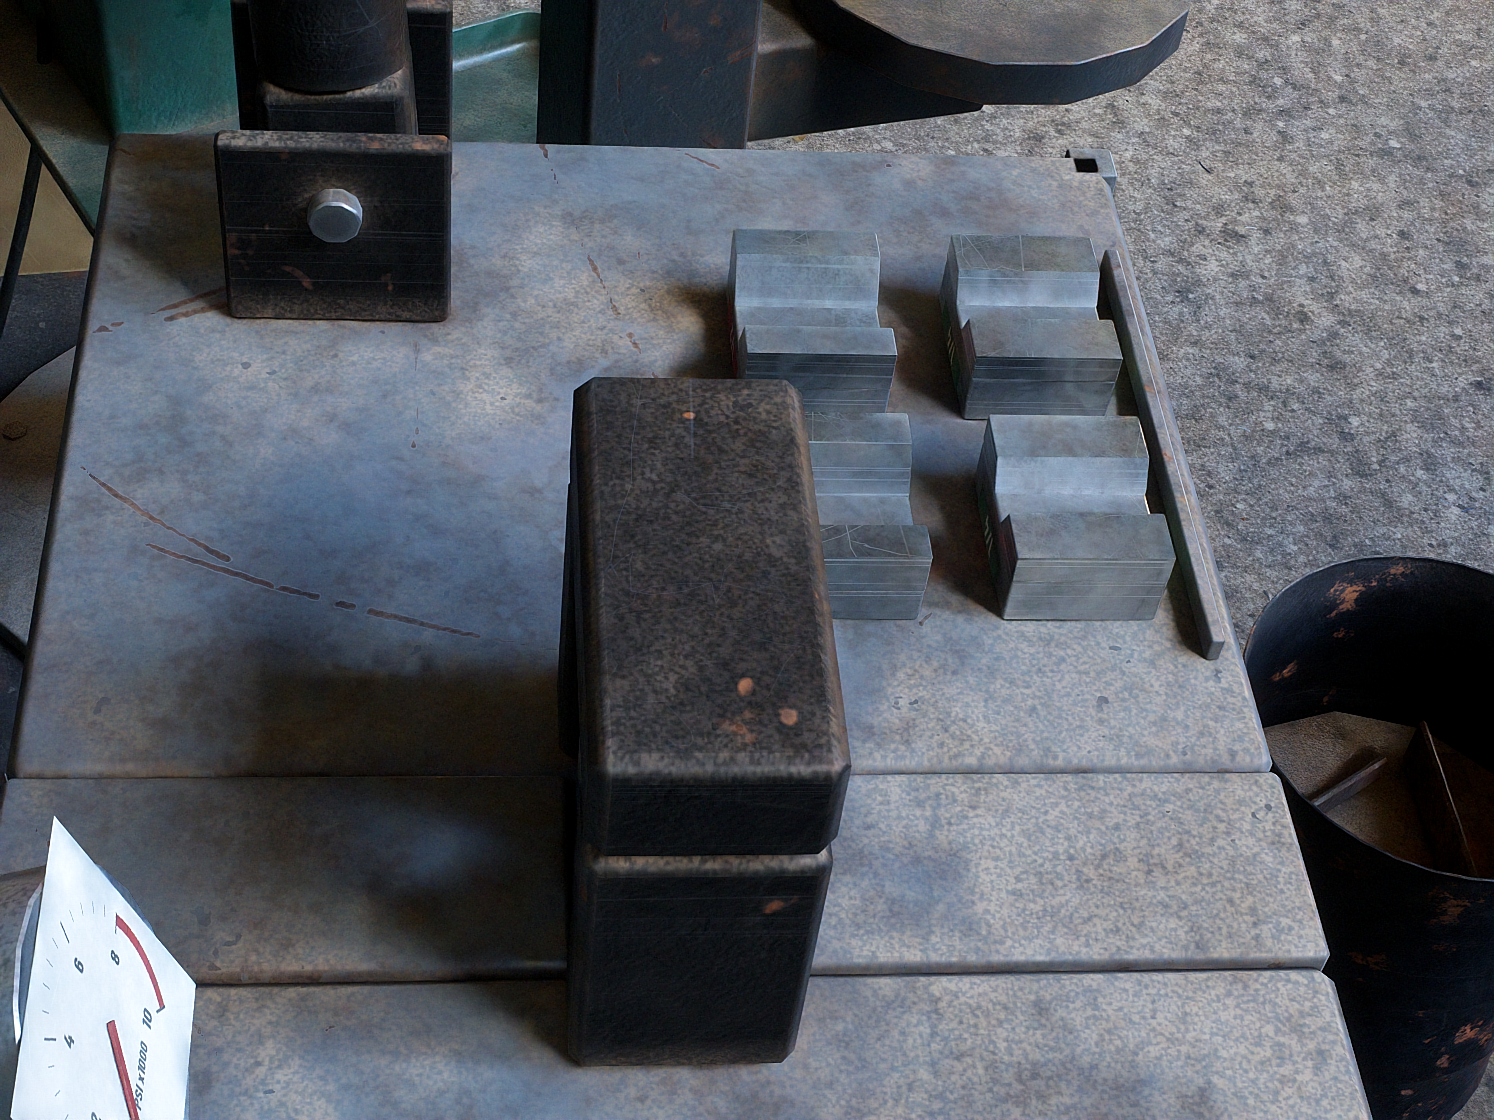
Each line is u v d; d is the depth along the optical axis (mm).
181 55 1254
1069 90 917
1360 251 1954
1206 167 2011
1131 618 599
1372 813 1247
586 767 435
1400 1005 1159
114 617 571
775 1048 497
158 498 598
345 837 534
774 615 450
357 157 606
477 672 570
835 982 520
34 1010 400
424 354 642
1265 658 1235
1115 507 605
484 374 639
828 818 439
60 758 541
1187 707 583
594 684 438
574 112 930
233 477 605
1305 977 533
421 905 524
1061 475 605
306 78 611
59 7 1266
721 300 668
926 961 527
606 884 448
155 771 544
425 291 641
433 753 552
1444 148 2061
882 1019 515
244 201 614
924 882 540
